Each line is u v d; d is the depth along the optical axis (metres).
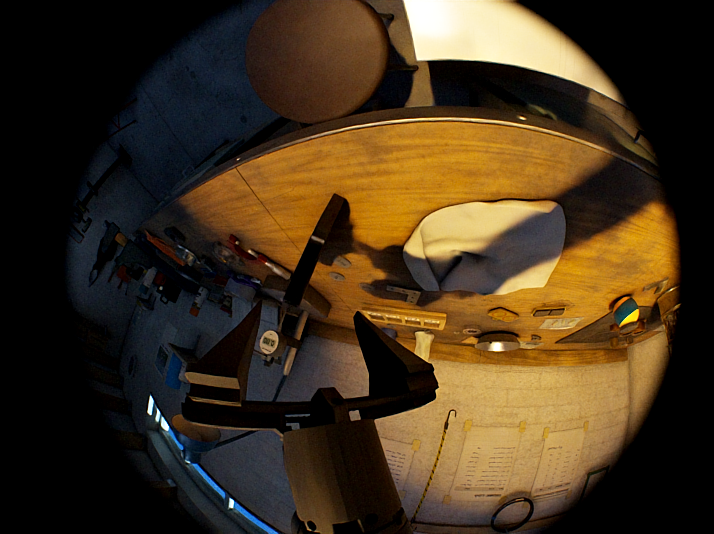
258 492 0.454
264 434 0.611
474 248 0.187
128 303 1.460
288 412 0.093
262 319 0.702
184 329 1.043
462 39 0.066
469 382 0.578
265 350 0.379
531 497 0.261
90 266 0.847
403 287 0.335
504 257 0.193
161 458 0.512
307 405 0.100
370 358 0.159
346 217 0.218
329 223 0.167
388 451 0.515
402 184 0.163
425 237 0.212
